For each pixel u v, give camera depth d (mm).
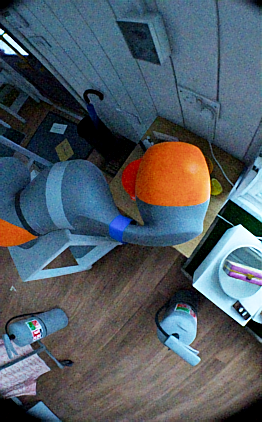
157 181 306
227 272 772
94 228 362
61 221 370
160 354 1417
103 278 1674
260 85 347
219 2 207
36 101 2286
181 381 1304
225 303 854
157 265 1569
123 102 997
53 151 2052
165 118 883
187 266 1368
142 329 1505
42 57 886
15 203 368
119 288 1621
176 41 386
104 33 488
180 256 1531
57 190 349
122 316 1571
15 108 2135
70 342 1657
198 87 521
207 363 1285
